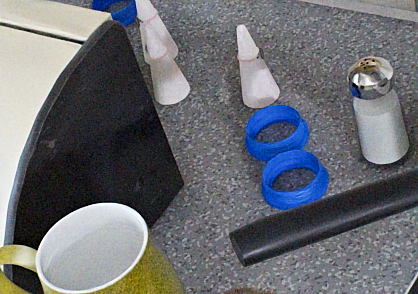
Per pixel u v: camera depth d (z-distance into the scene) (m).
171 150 0.893
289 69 0.988
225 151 0.935
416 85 0.933
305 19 1.031
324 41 1.003
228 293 0.827
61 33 0.813
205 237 0.873
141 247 0.721
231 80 0.997
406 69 0.950
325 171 0.885
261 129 0.941
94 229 0.711
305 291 0.812
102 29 0.800
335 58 0.983
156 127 0.870
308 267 0.827
